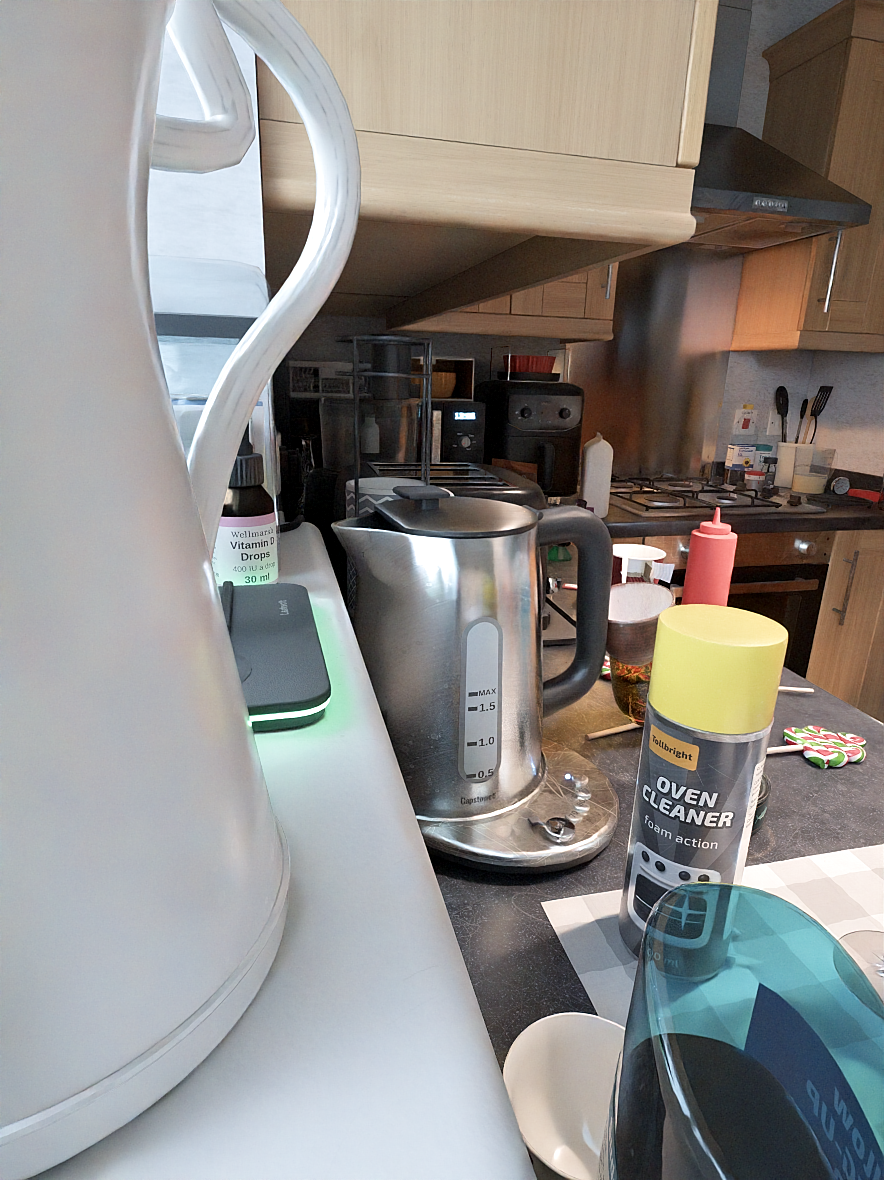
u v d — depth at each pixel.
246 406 0.140
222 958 0.119
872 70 1.820
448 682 0.481
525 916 0.452
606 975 0.408
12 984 0.094
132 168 0.100
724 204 1.650
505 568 0.476
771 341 2.118
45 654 0.092
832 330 2.023
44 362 0.089
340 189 0.144
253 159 0.426
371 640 0.501
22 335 0.087
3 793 0.090
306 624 0.291
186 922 0.112
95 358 0.096
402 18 0.437
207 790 0.116
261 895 0.131
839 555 1.931
